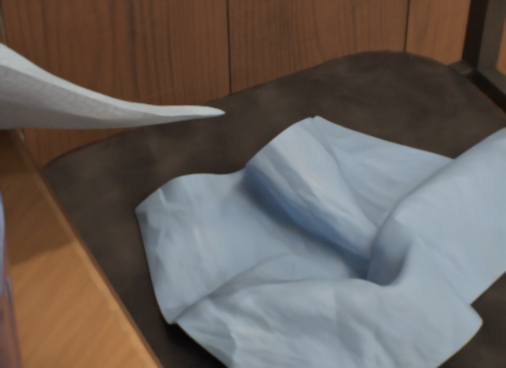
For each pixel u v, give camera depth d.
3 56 0.328
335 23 1.016
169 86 0.959
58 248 0.287
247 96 0.774
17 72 0.228
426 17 1.074
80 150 0.734
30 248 0.287
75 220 0.682
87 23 0.875
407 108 0.761
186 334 0.613
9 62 0.327
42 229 0.292
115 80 0.925
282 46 1.000
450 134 0.739
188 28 0.931
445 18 1.090
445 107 0.761
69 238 0.289
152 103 0.961
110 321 0.268
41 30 0.855
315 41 1.017
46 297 0.274
